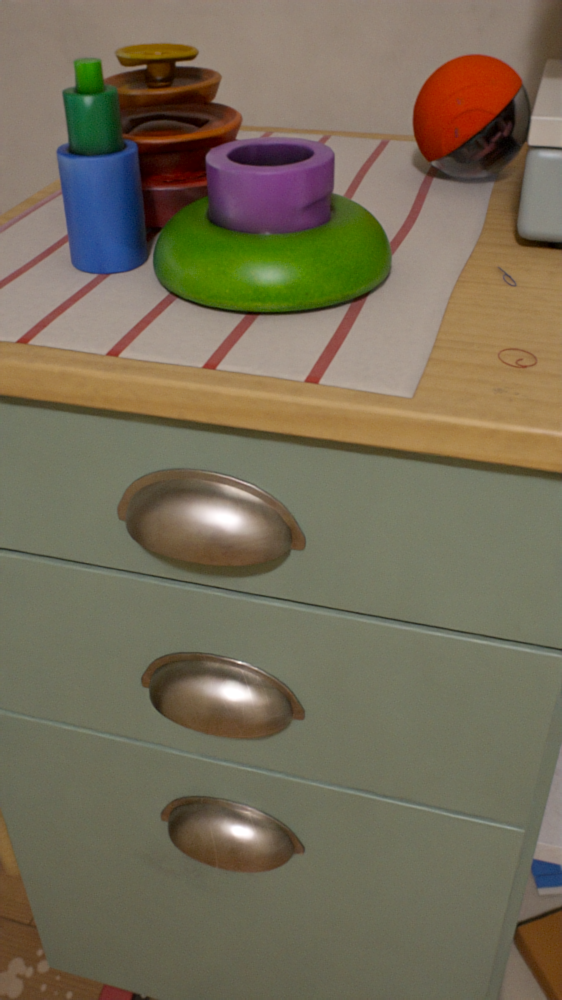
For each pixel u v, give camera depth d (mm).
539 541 440
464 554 456
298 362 446
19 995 958
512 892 627
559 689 490
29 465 504
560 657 476
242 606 519
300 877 654
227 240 486
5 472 512
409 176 685
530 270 537
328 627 510
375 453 438
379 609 492
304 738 568
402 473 440
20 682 616
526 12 736
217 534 463
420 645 498
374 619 500
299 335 470
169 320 487
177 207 579
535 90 766
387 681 520
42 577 552
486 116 620
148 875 709
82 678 595
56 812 695
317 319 485
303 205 489
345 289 489
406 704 527
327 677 532
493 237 582
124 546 518
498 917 616
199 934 739
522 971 844
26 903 1042
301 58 803
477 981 666
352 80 801
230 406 432
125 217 525
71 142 509
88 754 641
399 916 647
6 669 613
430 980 683
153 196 570
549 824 607
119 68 851
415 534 458
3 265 553
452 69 627
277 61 810
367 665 518
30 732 646
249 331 475
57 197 657
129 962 800
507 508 435
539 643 475
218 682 541
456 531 450
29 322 487
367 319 484
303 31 790
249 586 509
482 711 513
